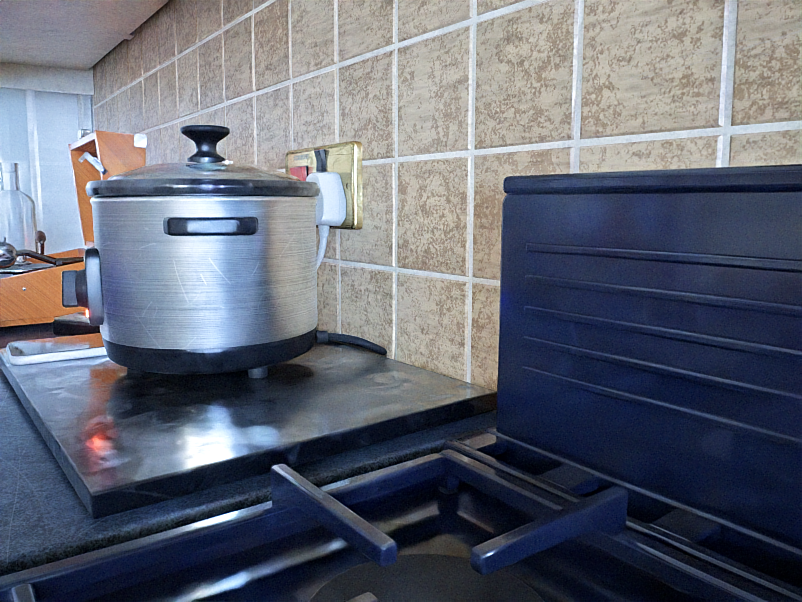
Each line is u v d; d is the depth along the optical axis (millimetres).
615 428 365
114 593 288
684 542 291
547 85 432
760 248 292
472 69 491
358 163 617
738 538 305
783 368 288
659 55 365
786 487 291
